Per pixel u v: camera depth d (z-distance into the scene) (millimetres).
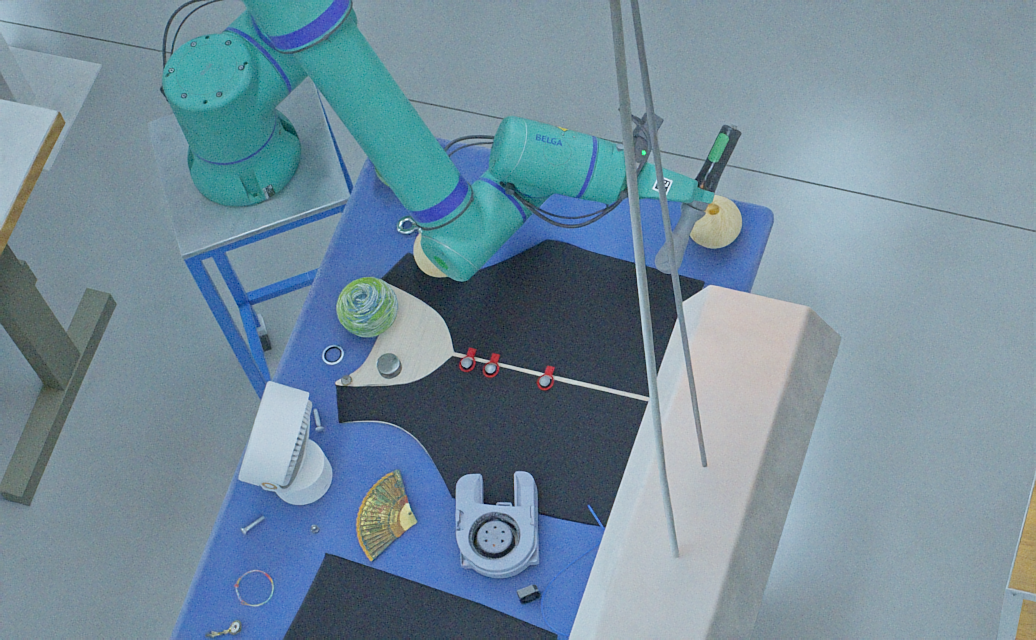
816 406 2125
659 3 4899
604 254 3573
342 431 3425
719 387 2083
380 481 3381
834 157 4717
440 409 3439
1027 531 3774
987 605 4262
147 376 4464
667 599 1986
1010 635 3926
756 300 2126
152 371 4469
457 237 3288
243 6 4896
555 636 3270
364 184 3631
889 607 4258
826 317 4542
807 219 4647
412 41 4849
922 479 4381
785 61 4829
